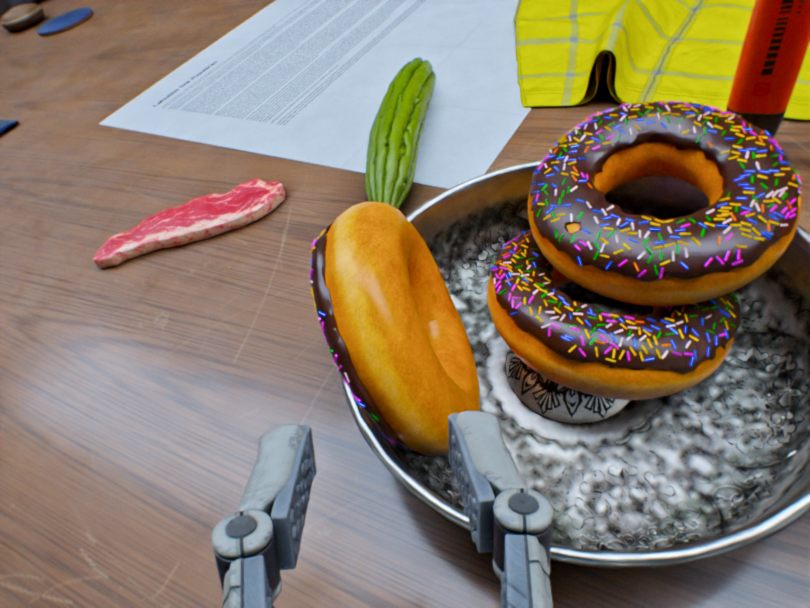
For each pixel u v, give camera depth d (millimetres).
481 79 443
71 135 548
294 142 438
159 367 302
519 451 225
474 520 114
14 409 304
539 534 102
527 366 236
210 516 235
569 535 197
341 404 260
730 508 188
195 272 352
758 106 285
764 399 215
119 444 272
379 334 163
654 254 188
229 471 248
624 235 196
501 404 241
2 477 273
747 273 188
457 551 204
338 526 221
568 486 211
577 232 205
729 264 183
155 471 257
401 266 179
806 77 351
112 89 611
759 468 196
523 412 236
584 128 233
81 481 262
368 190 340
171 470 255
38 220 444
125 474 259
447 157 378
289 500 113
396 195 332
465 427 134
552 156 233
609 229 199
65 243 411
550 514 103
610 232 198
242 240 365
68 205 450
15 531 250
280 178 406
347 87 484
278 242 355
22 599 227
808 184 291
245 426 263
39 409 300
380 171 334
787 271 219
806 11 245
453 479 221
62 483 263
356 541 215
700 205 250
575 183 218
